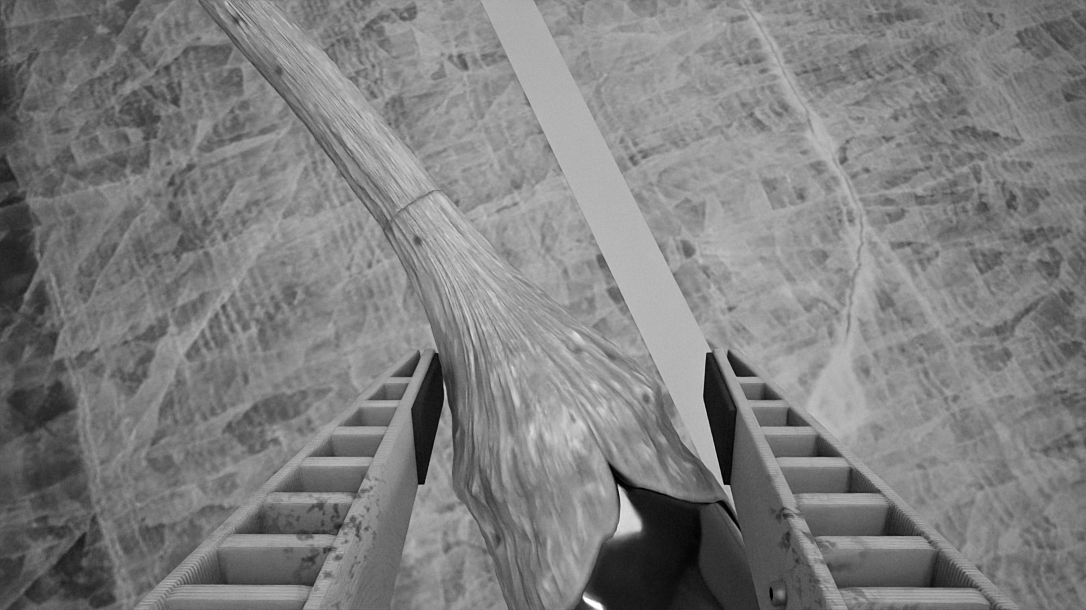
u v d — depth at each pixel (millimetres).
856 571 81
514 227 443
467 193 447
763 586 95
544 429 107
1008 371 439
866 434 419
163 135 443
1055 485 419
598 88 480
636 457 110
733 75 493
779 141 479
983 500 412
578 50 489
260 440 389
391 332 415
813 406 422
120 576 362
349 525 83
